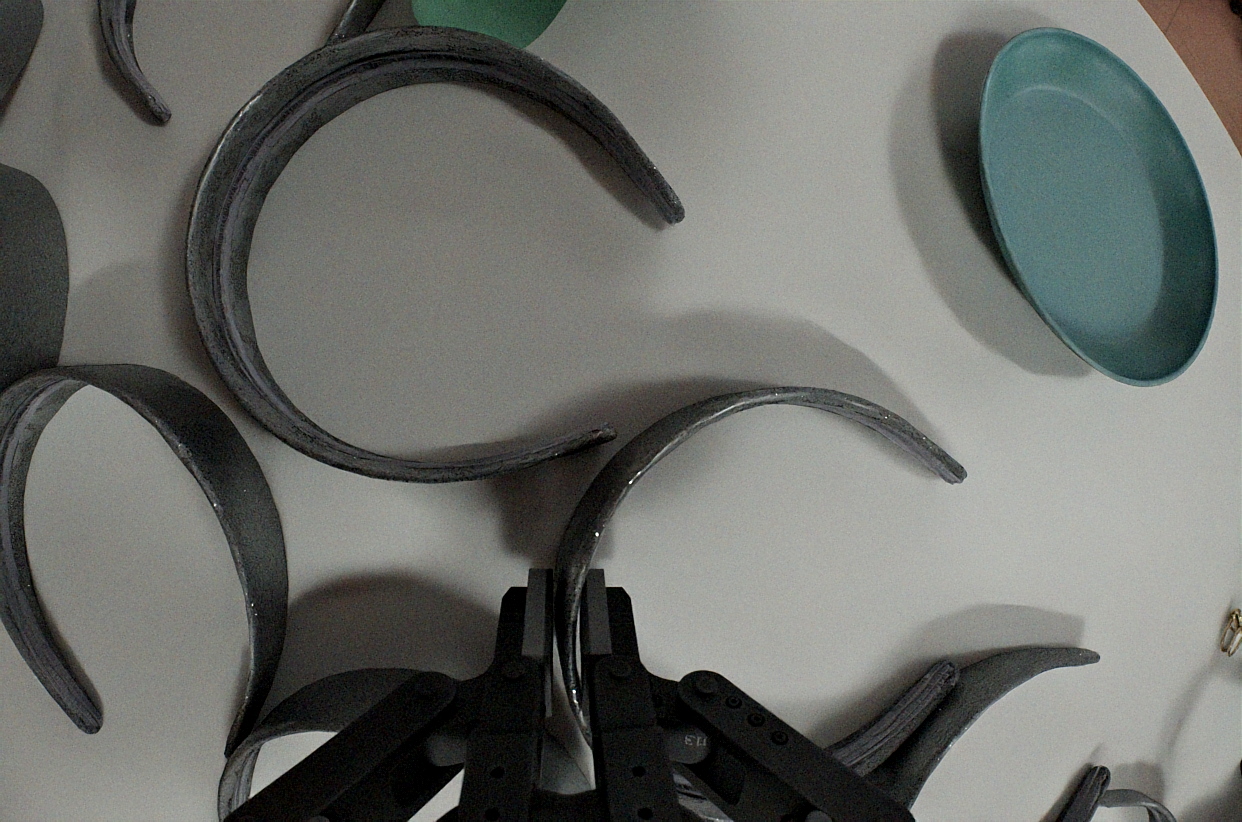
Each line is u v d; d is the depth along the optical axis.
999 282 0.194
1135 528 0.198
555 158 0.185
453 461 0.182
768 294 0.189
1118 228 0.194
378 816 0.101
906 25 0.193
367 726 0.107
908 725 0.175
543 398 0.184
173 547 0.176
